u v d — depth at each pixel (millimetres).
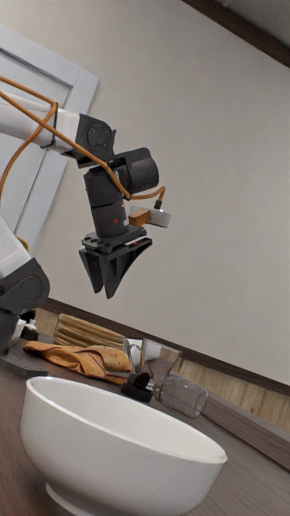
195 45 2854
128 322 2746
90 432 313
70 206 2625
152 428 444
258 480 643
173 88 2813
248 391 3012
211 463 335
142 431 445
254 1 2776
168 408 951
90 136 825
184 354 2849
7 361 752
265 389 3056
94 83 2638
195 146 2866
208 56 2883
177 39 2816
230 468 650
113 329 2702
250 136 2987
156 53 2775
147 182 892
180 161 2836
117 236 884
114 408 450
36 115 800
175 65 2815
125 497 314
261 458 803
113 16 2688
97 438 311
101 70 2670
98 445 312
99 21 2662
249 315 3007
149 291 2785
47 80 2576
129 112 2727
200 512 439
